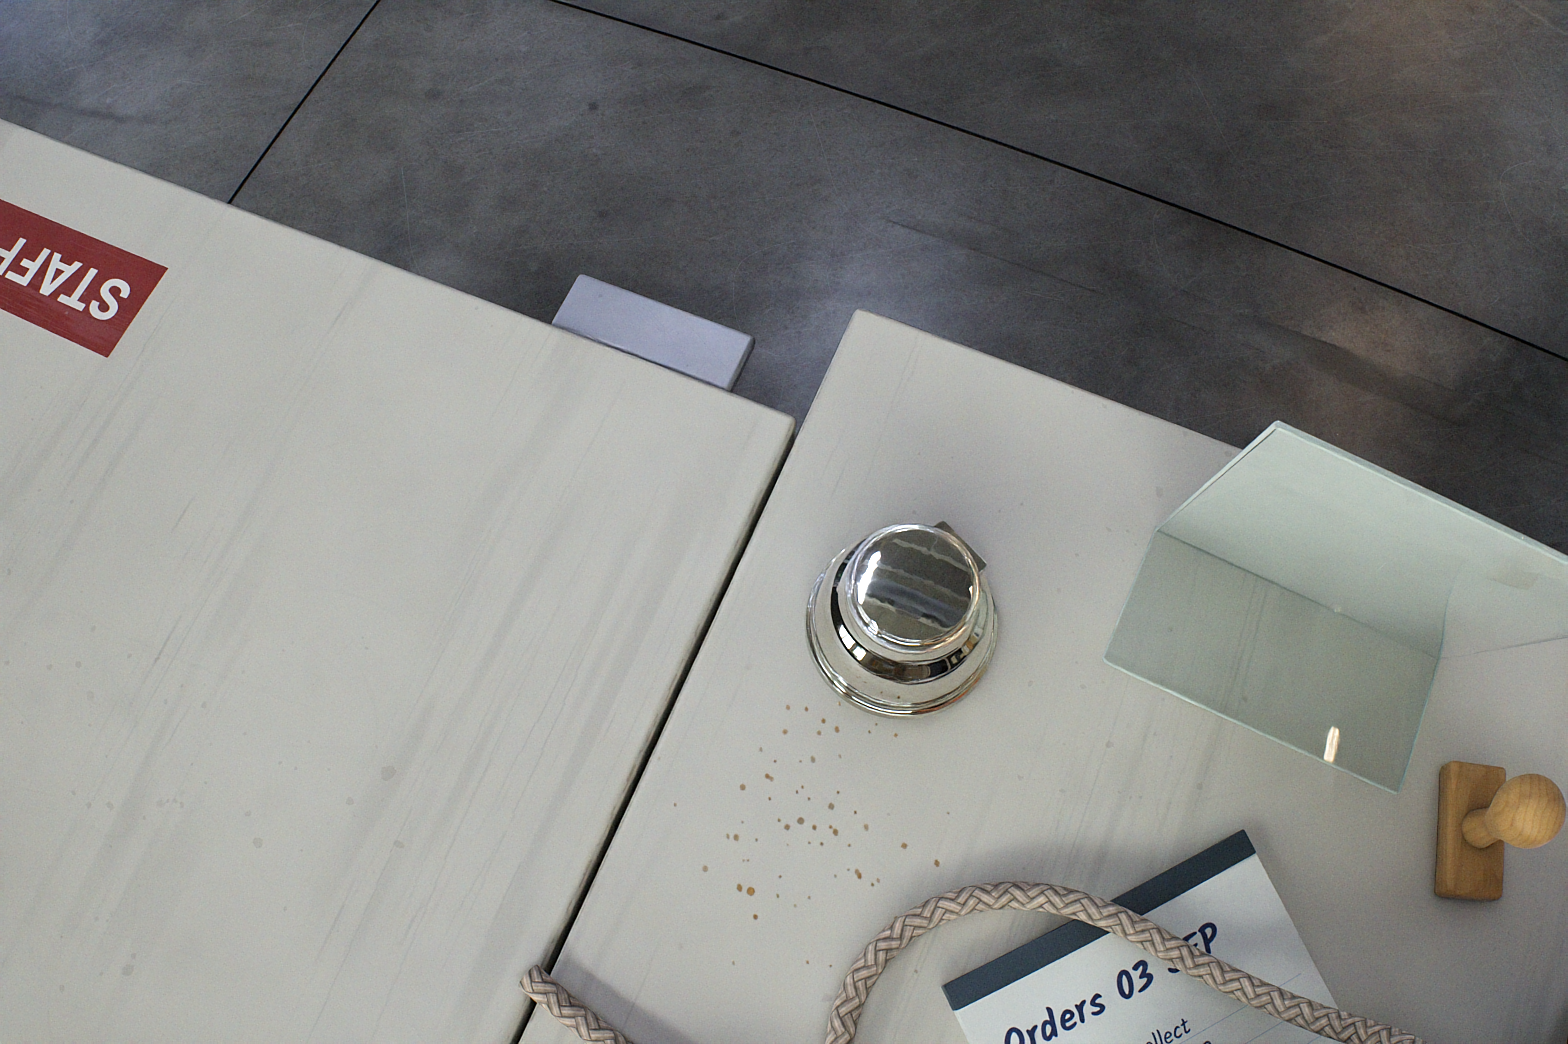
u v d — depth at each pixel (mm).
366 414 631
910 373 644
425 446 624
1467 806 534
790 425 632
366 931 525
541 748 562
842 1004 506
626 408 634
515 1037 516
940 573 537
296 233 677
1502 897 532
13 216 682
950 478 620
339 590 591
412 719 566
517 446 624
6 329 650
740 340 655
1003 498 616
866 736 566
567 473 618
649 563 600
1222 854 535
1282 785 556
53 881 527
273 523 605
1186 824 549
